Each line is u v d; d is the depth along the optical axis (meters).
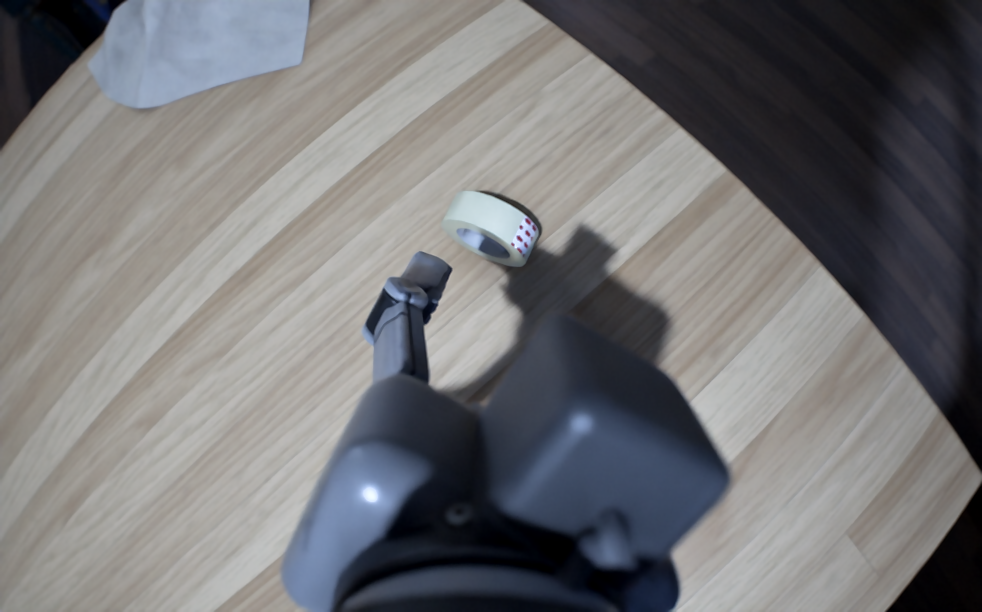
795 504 0.272
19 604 0.307
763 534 0.271
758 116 1.247
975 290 1.074
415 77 0.364
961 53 1.231
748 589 0.265
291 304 0.334
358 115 0.361
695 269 0.310
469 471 0.063
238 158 0.367
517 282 0.320
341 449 0.059
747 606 0.262
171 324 0.342
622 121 0.337
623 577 0.054
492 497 0.052
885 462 0.269
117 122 0.399
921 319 1.082
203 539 0.306
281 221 0.349
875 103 1.221
